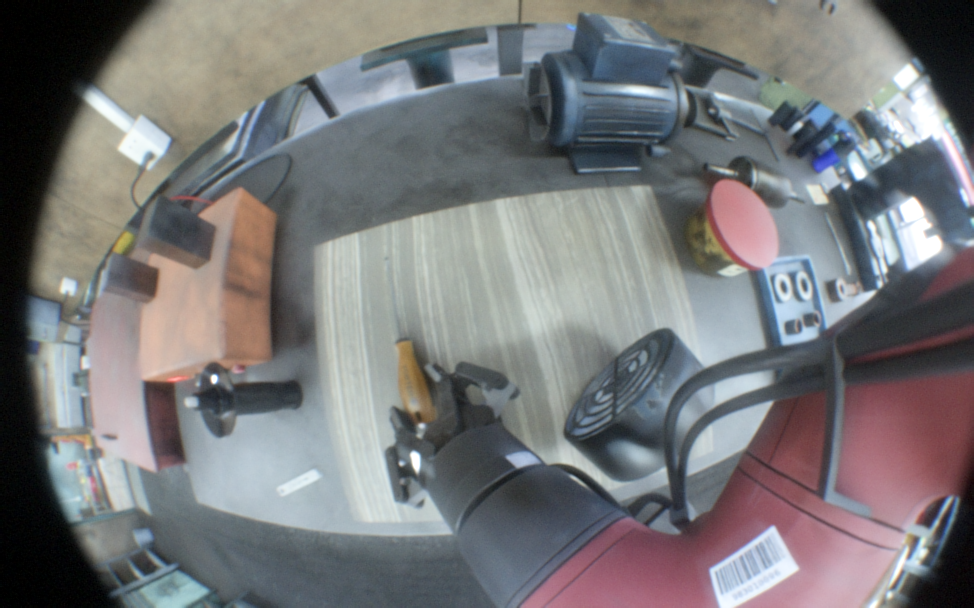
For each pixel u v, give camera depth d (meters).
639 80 0.213
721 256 0.272
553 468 0.149
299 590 0.927
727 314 0.312
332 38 0.215
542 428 0.291
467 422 0.205
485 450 0.157
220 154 0.346
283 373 0.297
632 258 0.319
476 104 0.355
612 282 0.314
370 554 1.003
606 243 0.321
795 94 1.072
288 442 0.284
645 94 0.231
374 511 0.274
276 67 0.213
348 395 0.294
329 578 0.962
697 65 0.542
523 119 0.350
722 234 0.246
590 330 0.306
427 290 0.311
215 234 0.221
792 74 0.260
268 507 0.267
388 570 0.992
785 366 0.056
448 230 0.322
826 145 1.035
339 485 0.279
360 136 0.348
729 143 0.358
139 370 0.226
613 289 0.313
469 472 0.145
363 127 0.351
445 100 0.358
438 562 1.009
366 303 0.309
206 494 0.260
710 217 0.256
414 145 0.343
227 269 0.220
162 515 0.885
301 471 0.279
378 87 1.391
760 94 1.512
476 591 0.985
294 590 0.923
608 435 0.180
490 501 0.125
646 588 0.067
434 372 0.267
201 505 0.966
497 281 0.313
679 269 0.318
